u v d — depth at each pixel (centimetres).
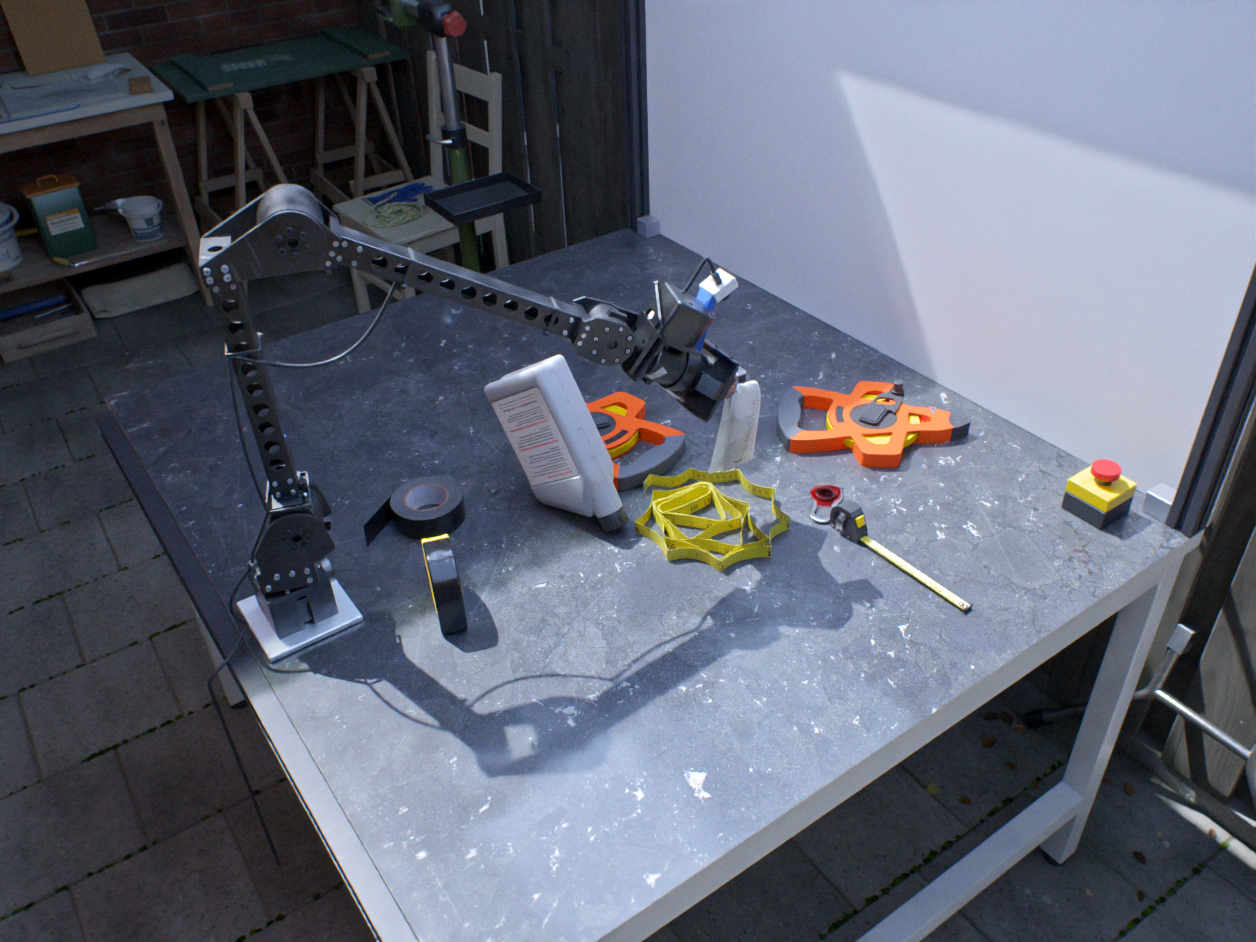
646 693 131.4
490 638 140.0
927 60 162.7
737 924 193.0
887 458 165.7
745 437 152.8
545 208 352.3
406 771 123.3
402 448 176.0
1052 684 231.4
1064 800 185.6
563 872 112.0
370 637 141.0
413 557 153.7
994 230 164.1
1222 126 130.2
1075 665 223.6
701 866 112.0
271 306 396.5
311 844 209.8
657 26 214.0
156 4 388.2
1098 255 150.8
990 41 152.5
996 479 163.4
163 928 196.5
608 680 133.4
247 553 155.8
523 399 152.6
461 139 261.6
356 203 356.6
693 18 204.0
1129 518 154.8
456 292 122.7
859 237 188.8
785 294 211.7
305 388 192.5
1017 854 179.1
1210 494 147.1
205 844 210.6
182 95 359.1
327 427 181.9
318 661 137.8
